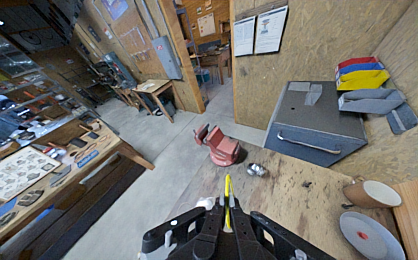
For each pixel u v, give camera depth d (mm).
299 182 479
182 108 2866
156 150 2147
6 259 1223
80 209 1426
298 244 64
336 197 417
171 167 1777
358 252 325
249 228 71
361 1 634
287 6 767
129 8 1572
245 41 1056
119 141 1205
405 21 565
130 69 3002
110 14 1878
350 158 603
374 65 640
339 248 338
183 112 2908
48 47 4272
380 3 610
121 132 3005
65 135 1335
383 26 651
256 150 638
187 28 4939
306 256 58
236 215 94
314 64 929
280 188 482
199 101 2389
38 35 4077
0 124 3952
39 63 4186
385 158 433
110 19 1974
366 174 485
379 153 462
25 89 4111
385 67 587
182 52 1681
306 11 762
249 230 69
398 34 579
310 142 670
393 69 536
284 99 847
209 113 2570
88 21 2434
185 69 1826
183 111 2945
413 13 536
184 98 2513
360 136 521
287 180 496
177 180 1591
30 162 1041
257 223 87
